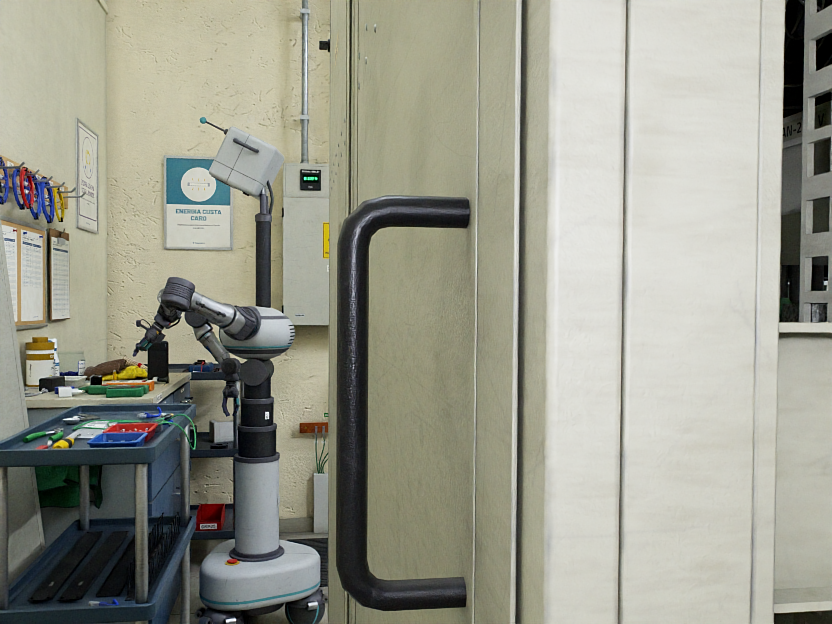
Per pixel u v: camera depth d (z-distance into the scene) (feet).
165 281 12.026
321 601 8.670
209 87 12.049
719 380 0.530
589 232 0.514
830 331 0.557
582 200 0.512
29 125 8.468
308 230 11.777
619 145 0.516
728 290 0.529
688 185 0.523
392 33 1.314
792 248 1.611
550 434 0.515
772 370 0.539
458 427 0.758
